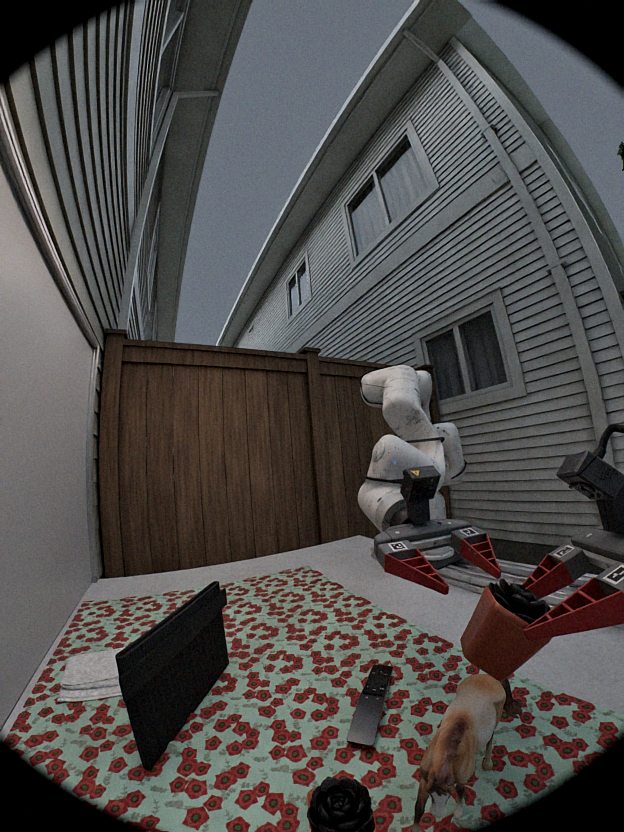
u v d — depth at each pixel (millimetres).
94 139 700
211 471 1560
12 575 360
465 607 568
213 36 1771
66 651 426
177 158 3115
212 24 1657
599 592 151
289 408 1861
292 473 1785
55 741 221
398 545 318
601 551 182
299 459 1825
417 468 359
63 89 409
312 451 1874
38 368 519
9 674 274
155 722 250
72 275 798
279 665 447
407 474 354
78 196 707
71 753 211
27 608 384
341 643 505
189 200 3884
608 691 232
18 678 292
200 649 377
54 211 575
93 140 691
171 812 166
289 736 286
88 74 485
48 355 568
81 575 715
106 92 667
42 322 520
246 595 760
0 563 332
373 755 245
